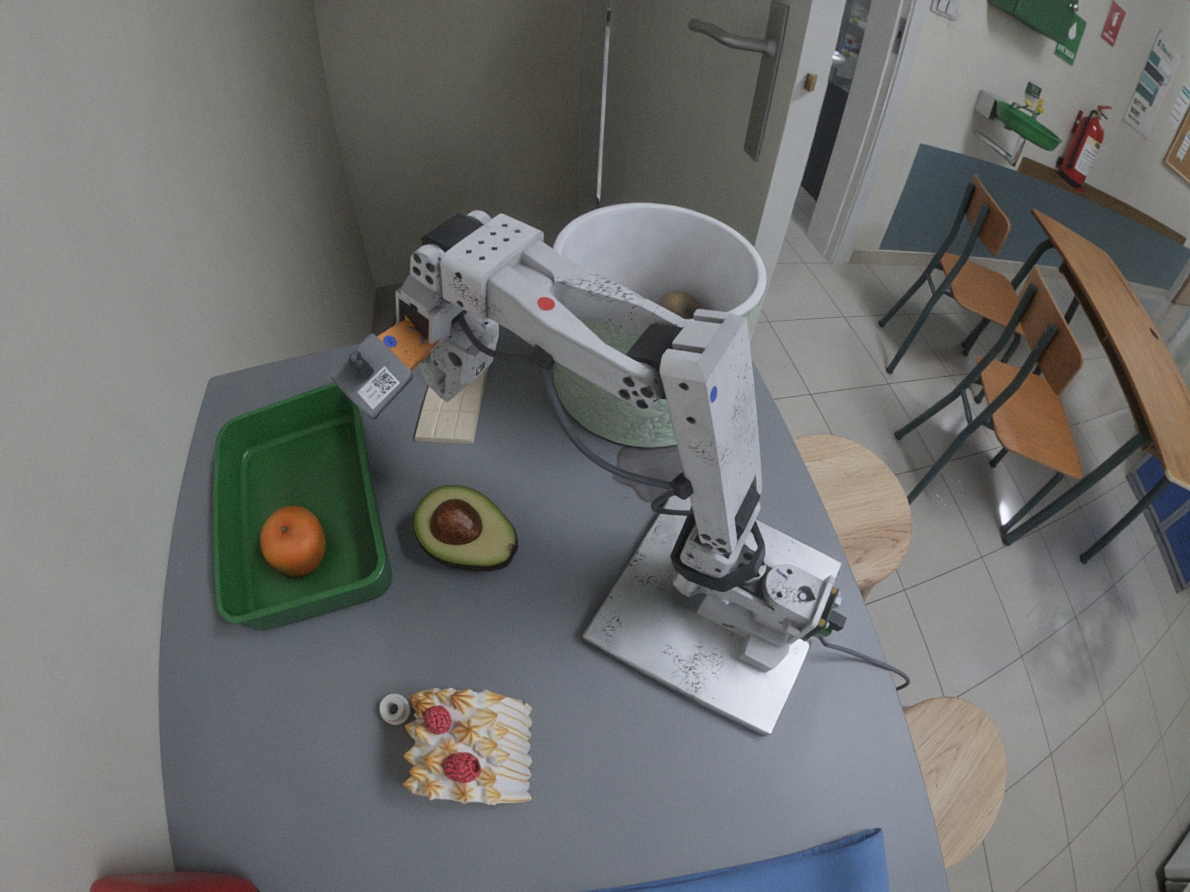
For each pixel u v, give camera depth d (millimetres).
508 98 1241
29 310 226
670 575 436
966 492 1378
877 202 1759
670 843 321
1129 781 762
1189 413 792
